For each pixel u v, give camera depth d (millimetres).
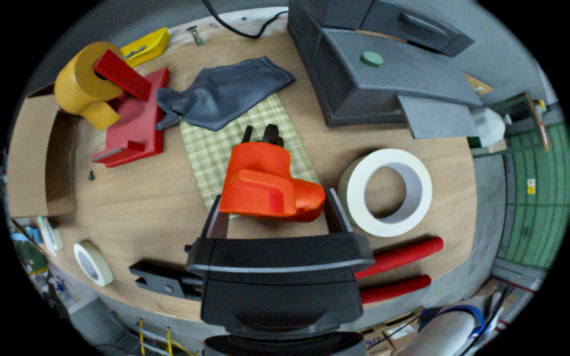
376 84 98
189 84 190
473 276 1107
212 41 196
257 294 67
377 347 642
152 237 177
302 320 53
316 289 69
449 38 70
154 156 183
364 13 72
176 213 180
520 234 734
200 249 87
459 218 194
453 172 198
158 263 174
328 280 73
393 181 192
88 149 177
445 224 192
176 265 176
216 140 184
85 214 170
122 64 95
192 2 133
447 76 105
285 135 187
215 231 117
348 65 99
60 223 159
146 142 164
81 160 175
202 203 182
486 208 1155
